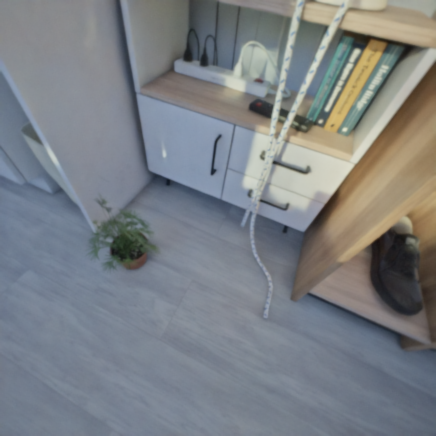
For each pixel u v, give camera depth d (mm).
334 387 550
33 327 563
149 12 530
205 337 589
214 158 617
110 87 564
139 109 647
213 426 482
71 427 459
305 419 506
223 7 649
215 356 565
